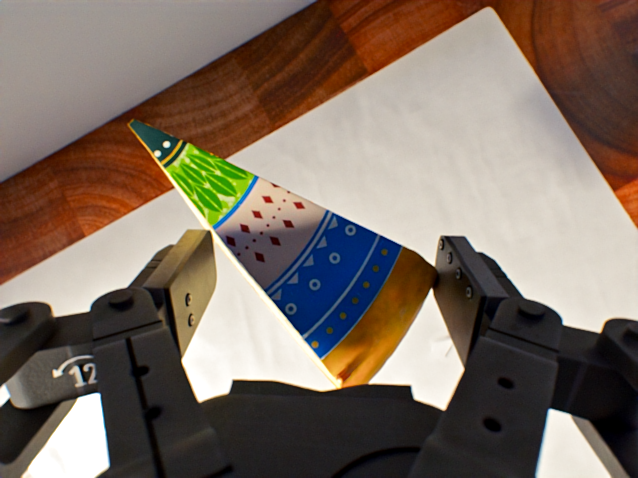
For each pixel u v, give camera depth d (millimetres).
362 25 496
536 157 471
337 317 110
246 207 113
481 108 479
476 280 100
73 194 502
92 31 377
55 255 497
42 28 349
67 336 85
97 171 502
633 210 462
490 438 53
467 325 101
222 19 447
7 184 508
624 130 469
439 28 490
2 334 78
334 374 109
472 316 98
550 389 60
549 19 483
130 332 79
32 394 85
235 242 111
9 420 84
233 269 483
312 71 495
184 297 105
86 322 90
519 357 66
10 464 75
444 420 55
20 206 505
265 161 490
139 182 498
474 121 479
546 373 63
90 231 498
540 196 468
